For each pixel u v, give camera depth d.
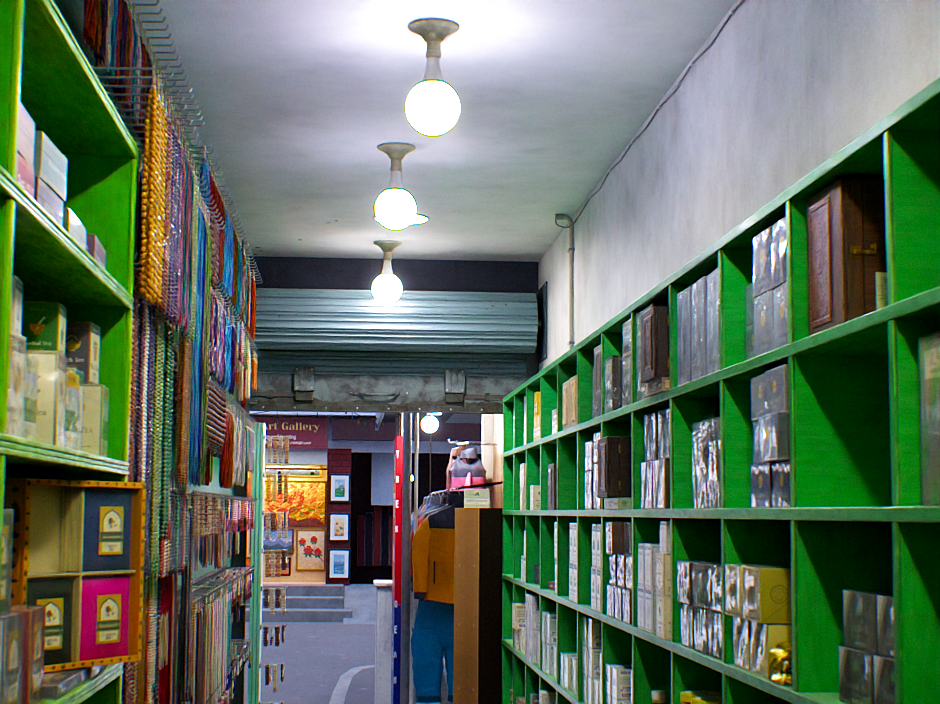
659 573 3.308
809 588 2.315
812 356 2.354
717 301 2.860
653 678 3.611
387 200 5.094
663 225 4.493
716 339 2.864
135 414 2.771
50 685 1.981
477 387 7.394
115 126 2.371
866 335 2.093
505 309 7.161
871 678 2.056
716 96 3.853
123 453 2.530
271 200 6.081
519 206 6.168
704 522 3.211
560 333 6.681
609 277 5.427
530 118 4.788
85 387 2.411
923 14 2.444
